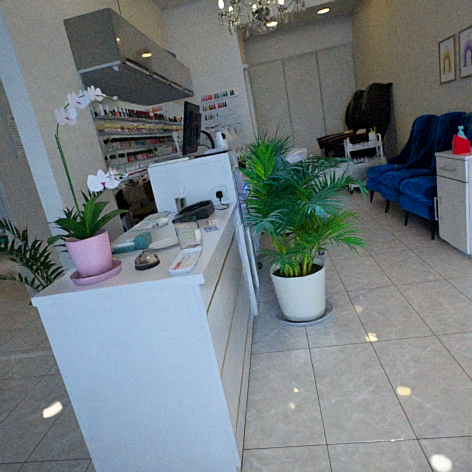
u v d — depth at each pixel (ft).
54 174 6.547
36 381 6.781
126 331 3.652
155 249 4.546
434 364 5.189
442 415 4.332
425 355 5.409
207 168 6.756
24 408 6.048
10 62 6.053
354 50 23.042
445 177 8.550
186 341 3.605
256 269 8.564
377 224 12.051
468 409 4.343
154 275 3.575
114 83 9.648
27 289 11.654
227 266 5.106
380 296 7.375
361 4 20.112
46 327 3.749
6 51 6.012
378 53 18.565
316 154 25.378
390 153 19.155
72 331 3.726
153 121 12.604
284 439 4.436
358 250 10.095
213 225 5.228
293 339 6.486
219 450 3.933
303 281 6.593
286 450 4.279
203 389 3.738
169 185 6.926
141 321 3.600
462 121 10.929
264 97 24.635
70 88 7.555
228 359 4.197
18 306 11.066
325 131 24.786
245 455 4.321
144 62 9.213
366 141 17.688
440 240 9.642
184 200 6.697
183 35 16.581
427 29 12.933
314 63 23.830
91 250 3.652
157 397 3.833
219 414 3.802
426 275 7.872
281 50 23.678
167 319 3.561
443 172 8.579
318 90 24.246
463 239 8.109
